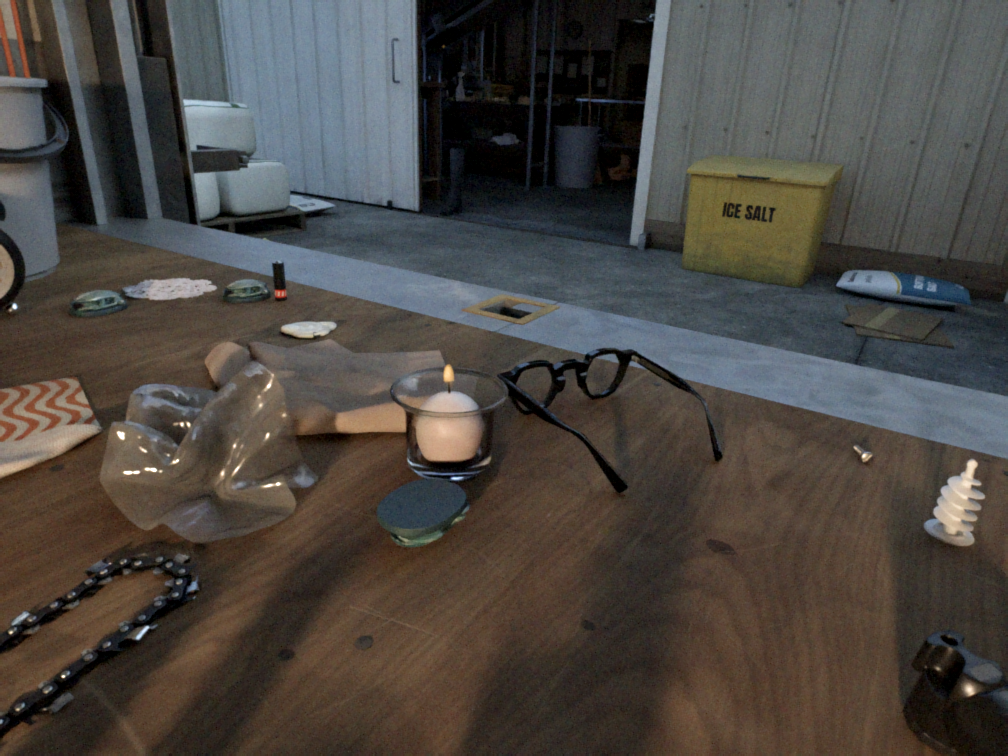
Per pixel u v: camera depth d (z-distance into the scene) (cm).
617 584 37.8
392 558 39.0
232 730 28.2
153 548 38.9
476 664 32.0
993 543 43.3
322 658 31.9
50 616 33.5
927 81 316.6
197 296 84.6
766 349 76.2
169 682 30.3
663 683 31.5
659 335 79.1
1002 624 36.4
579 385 59.1
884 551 41.9
